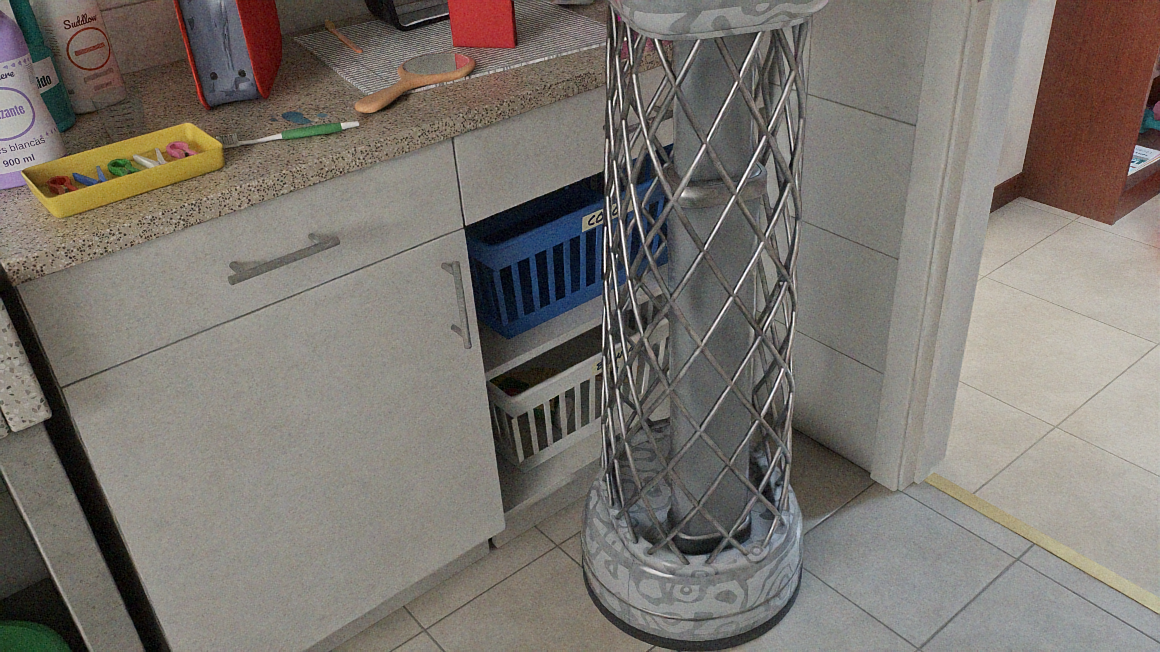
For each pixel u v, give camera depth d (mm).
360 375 1478
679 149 1293
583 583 1845
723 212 1269
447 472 1676
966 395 2246
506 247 1636
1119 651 1657
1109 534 1874
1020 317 2494
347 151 1300
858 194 1789
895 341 1838
